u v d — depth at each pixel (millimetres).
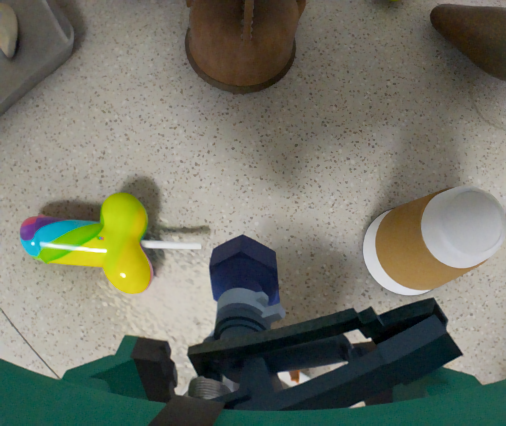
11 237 210
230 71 336
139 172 287
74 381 63
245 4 298
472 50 419
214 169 312
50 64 283
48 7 316
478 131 410
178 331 233
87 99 298
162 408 61
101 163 277
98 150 282
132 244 232
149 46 345
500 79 426
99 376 72
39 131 266
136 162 290
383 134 378
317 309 279
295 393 91
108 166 279
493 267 339
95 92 304
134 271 220
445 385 93
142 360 88
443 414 72
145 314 230
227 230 290
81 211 251
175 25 366
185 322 239
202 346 111
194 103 334
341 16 432
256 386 98
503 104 437
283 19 329
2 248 201
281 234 303
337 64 401
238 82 347
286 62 374
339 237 316
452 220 237
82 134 282
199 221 286
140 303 233
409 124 391
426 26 461
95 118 294
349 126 371
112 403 55
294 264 293
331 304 284
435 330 99
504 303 322
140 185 282
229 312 134
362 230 325
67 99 290
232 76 341
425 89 417
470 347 293
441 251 233
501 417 69
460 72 442
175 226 276
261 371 105
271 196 316
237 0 306
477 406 74
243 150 329
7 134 250
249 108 350
